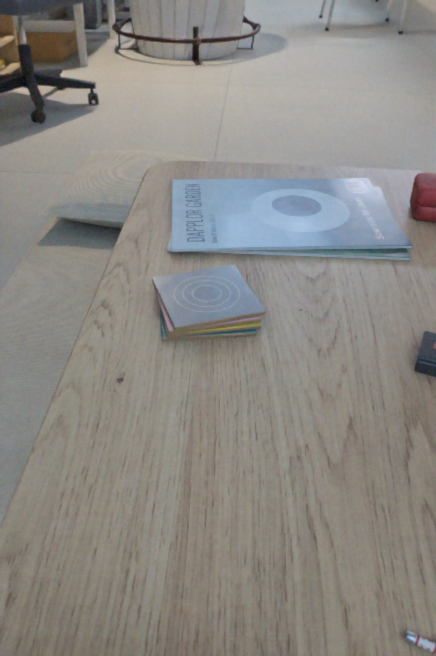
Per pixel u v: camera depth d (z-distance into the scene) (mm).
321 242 737
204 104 2680
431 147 2292
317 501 438
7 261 1540
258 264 711
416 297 660
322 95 2839
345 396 530
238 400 523
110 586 381
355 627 362
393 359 573
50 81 2584
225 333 593
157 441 483
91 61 3324
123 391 530
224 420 504
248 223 775
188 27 3246
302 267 707
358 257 725
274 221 781
